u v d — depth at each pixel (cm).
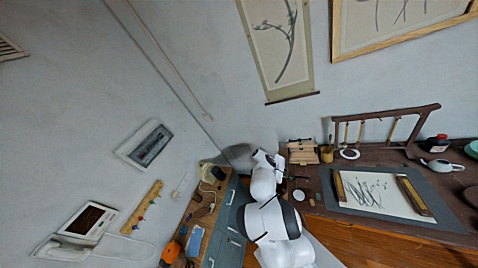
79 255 58.5
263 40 68.6
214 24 71.1
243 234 41.6
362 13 51.0
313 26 58.9
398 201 64.4
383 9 48.7
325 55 64.9
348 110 80.2
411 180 67.7
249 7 61.2
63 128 62.6
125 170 81.5
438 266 84.5
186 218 106.5
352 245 106.6
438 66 55.1
